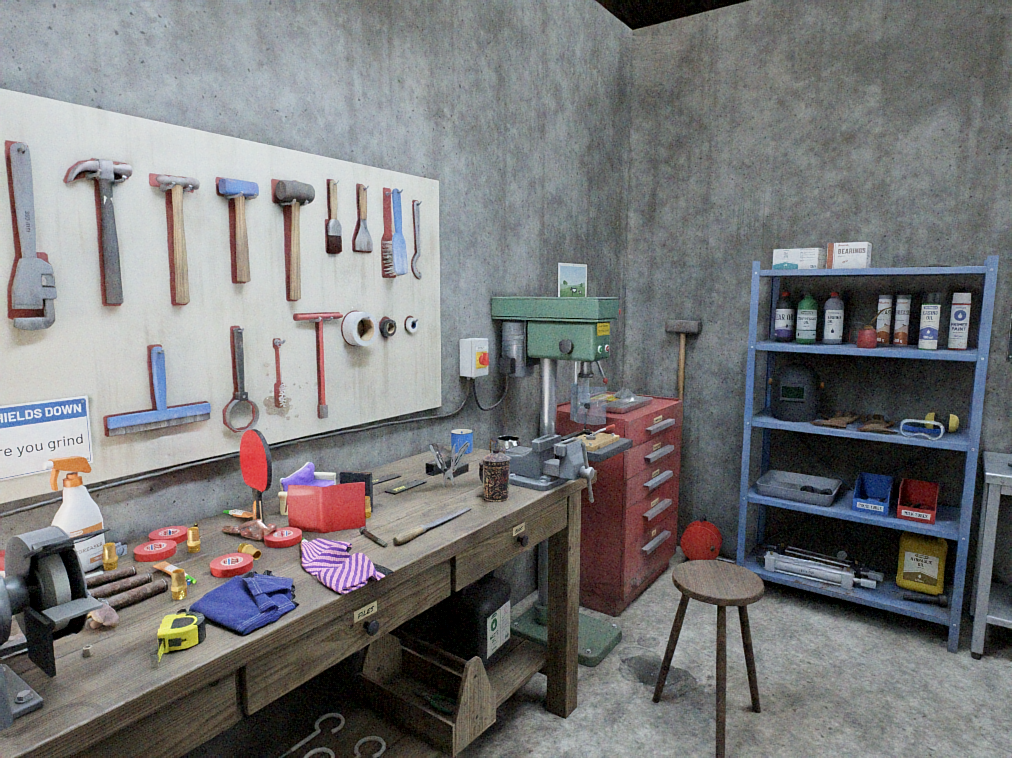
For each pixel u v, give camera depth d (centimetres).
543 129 296.7
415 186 228.6
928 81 286.8
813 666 259.7
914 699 238.8
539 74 290.4
